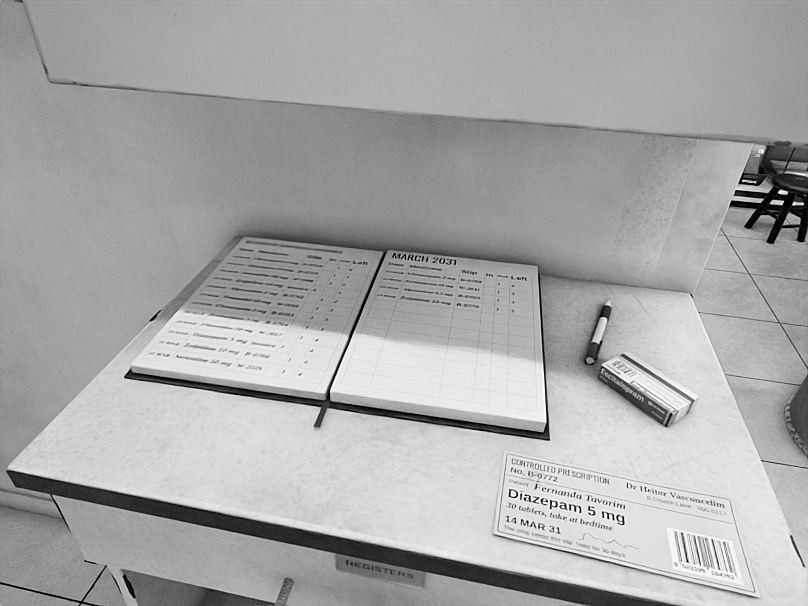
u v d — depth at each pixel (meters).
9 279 0.990
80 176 0.834
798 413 1.756
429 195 0.739
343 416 0.537
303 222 0.802
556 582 0.410
